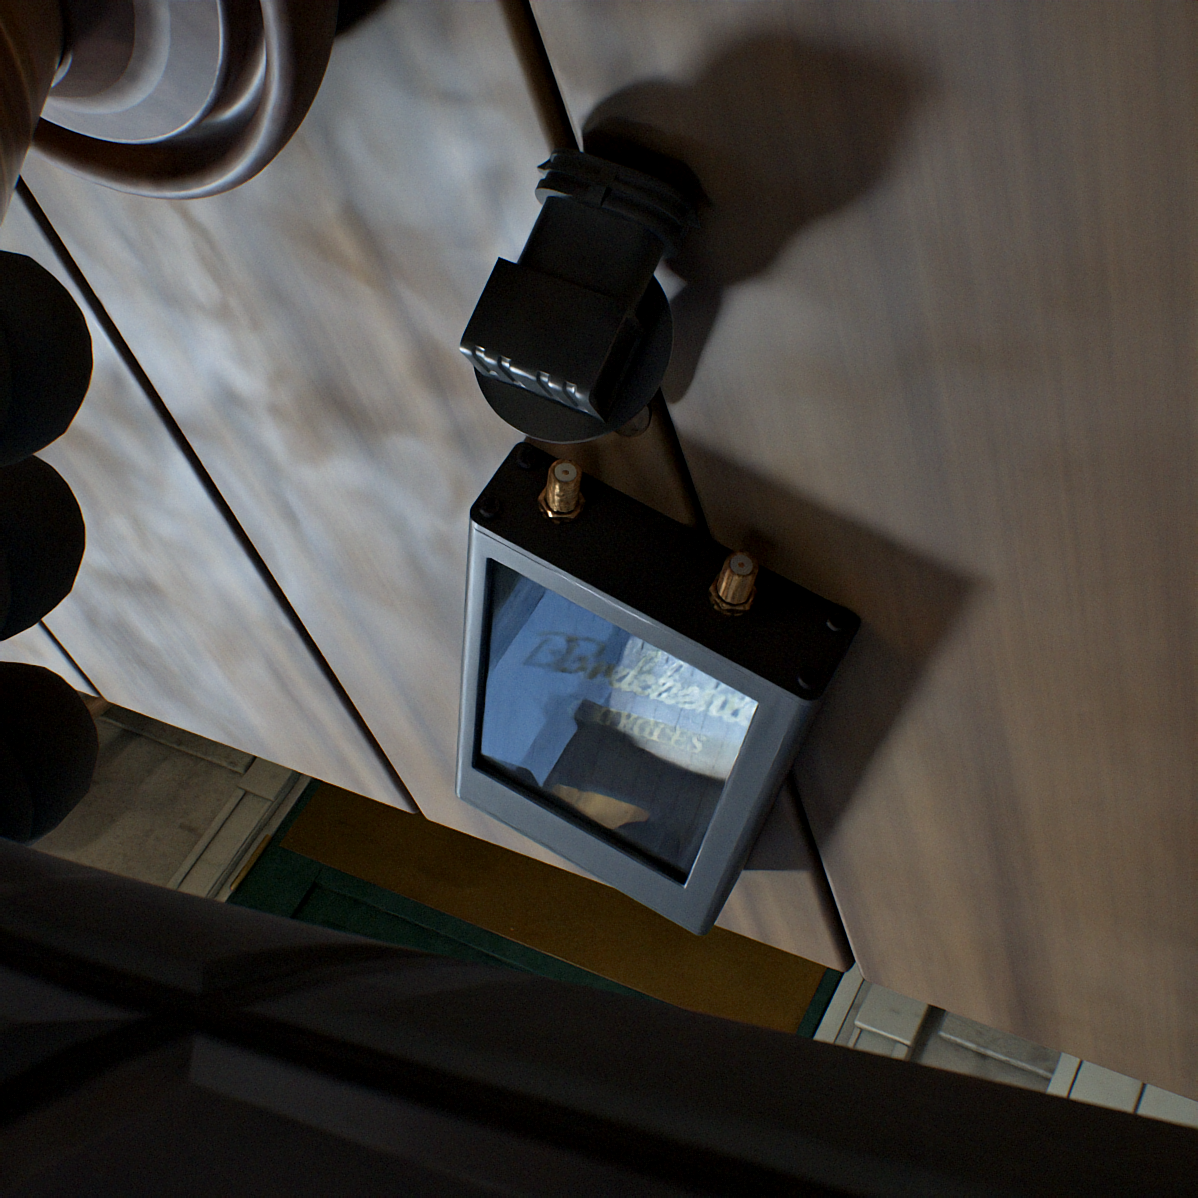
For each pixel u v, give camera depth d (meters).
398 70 0.260
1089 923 0.352
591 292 0.240
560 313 0.240
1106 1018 0.381
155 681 0.549
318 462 0.373
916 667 0.312
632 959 2.203
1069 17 0.194
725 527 0.310
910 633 0.305
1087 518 0.257
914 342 0.247
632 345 0.248
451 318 0.304
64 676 0.598
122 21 0.235
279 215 0.307
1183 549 0.251
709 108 0.233
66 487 0.114
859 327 0.251
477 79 0.253
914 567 0.289
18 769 0.120
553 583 0.314
